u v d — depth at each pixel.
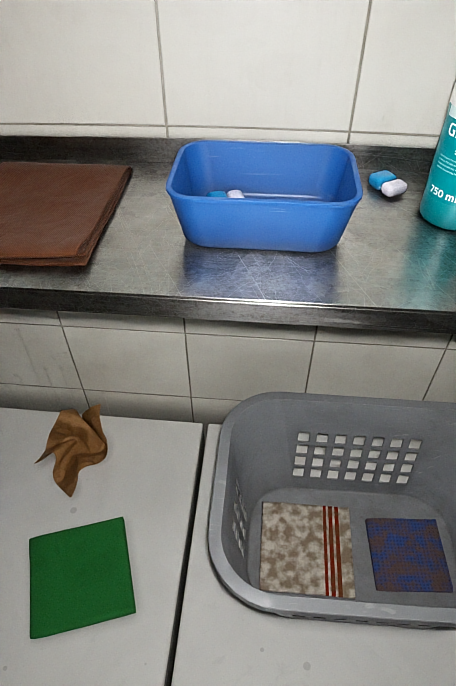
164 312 0.504
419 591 0.833
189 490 0.988
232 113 0.644
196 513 0.954
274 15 0.557
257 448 0.897
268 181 0.600
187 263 0.524
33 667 0.766
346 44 0.572
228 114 0.645
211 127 0.662
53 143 0.691
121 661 0.773
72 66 0.618
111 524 0.920
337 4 0.543
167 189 0.498
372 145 0.652
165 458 1.041
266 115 0.641
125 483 1.000
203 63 0.602
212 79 0.615
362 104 0.619
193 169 0.588
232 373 1.021
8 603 0.835
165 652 0.783
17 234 0.544
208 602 0.837
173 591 0.850
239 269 0.516
